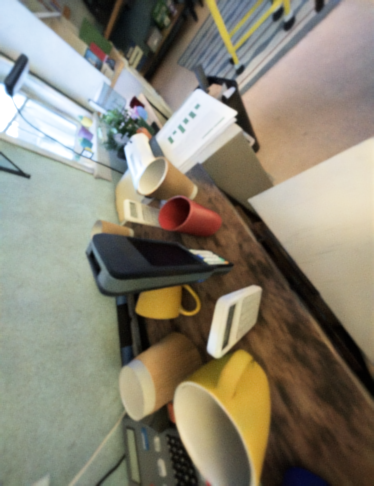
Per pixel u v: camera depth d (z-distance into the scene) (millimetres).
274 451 180
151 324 370
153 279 120
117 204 731
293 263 264
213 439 157
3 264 357
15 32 813
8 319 313
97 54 1240
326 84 845
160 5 2023
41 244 433
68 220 532
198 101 443
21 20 784
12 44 845
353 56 788
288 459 171
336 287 250
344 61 810
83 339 371
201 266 165
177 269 134
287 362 188
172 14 2079
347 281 243
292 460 169
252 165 444
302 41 986
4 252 371
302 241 292
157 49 2204
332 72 837
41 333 331
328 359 166
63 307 382
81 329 379
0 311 312
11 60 909
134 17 2155
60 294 394
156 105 1254
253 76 1191
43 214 488
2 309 315
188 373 240
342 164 275
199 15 1986
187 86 1835
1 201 432
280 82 1033
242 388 155
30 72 972
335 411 156
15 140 569
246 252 249
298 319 189
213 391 145
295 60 992
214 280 279
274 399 190
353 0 838
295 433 172
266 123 1042
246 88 1213
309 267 278
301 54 974
